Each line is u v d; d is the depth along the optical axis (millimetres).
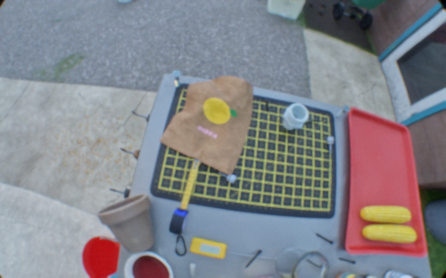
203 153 461
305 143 502
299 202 451
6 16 1839
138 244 335
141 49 1696
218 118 484
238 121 490
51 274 1014
